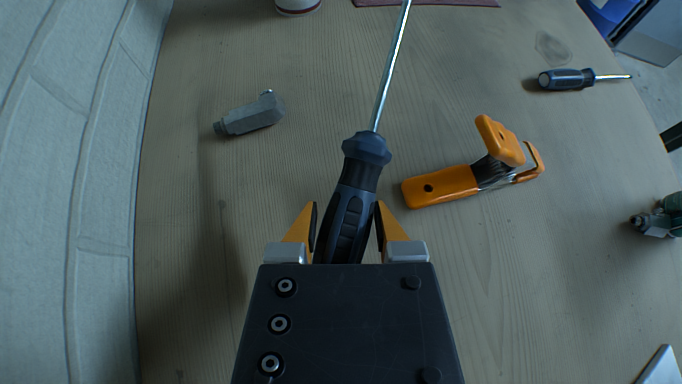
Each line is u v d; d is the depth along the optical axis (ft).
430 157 0.909
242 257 0.789
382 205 0.535
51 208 0.484
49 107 0.485
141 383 0.662
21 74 0.395
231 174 0.866
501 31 1.141
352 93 0.976
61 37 0.503
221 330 0.723
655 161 0.973
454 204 0.863
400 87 0.994
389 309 0.308
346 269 0.356
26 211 0.413
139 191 0.836
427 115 0.960
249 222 0.821
